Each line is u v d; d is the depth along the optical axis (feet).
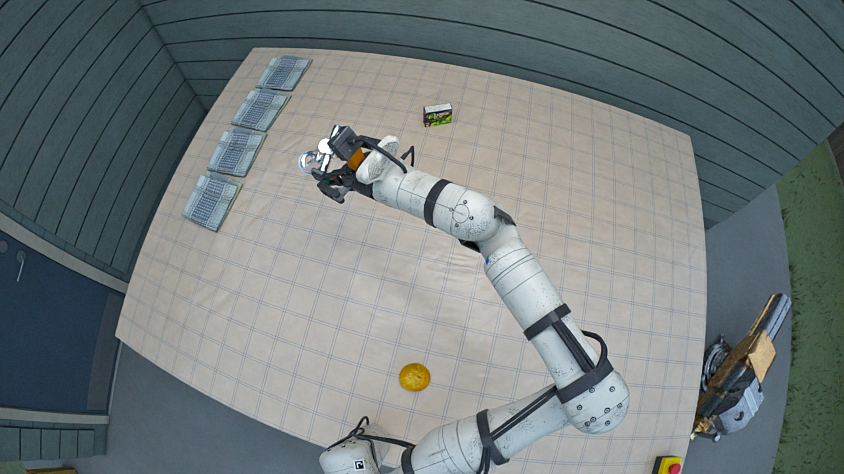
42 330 3.201
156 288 3.016
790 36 2.008
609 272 3.111
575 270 3.124
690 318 2.900
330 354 2.846
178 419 4.980
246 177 3.503
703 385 5.085
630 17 3.144
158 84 5.403
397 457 2.515
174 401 5.115
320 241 3.232
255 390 2.695
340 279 3.098
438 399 2.712
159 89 5.453
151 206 6.127
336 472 1.573
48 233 3.390
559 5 3.381
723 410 3.651
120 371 5.209
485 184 3.456
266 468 4.783
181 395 5.180
